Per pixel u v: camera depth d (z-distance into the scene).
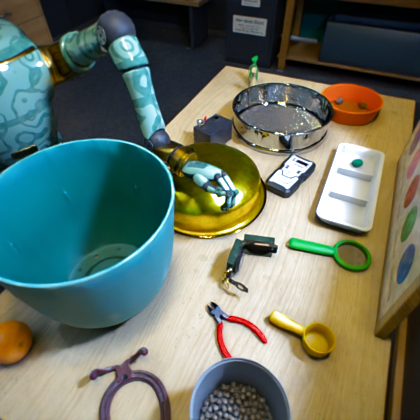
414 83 2.725
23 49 0.687
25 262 0.580
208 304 0.626
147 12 3.653
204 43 3.394
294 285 0.650
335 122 1.038
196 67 3.012
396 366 0.574
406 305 0.488
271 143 0.908
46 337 0.589
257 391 0.514
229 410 0.491
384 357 0.555
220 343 0.567
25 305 0.632
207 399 0.508
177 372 0.545
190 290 0.647
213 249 0.713
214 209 0.705
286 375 0.539
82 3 3.582
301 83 1.218
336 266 0.678
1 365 0.558
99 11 3.830
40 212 0.611
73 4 3.483
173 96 2.656
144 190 0.631
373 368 0.543
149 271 0.473
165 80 2.849
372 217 0.726
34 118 0.744
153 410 0.508
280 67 2.925
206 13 3.279
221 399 0.506
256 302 0.627
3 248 0.528
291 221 0.763
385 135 0.986
